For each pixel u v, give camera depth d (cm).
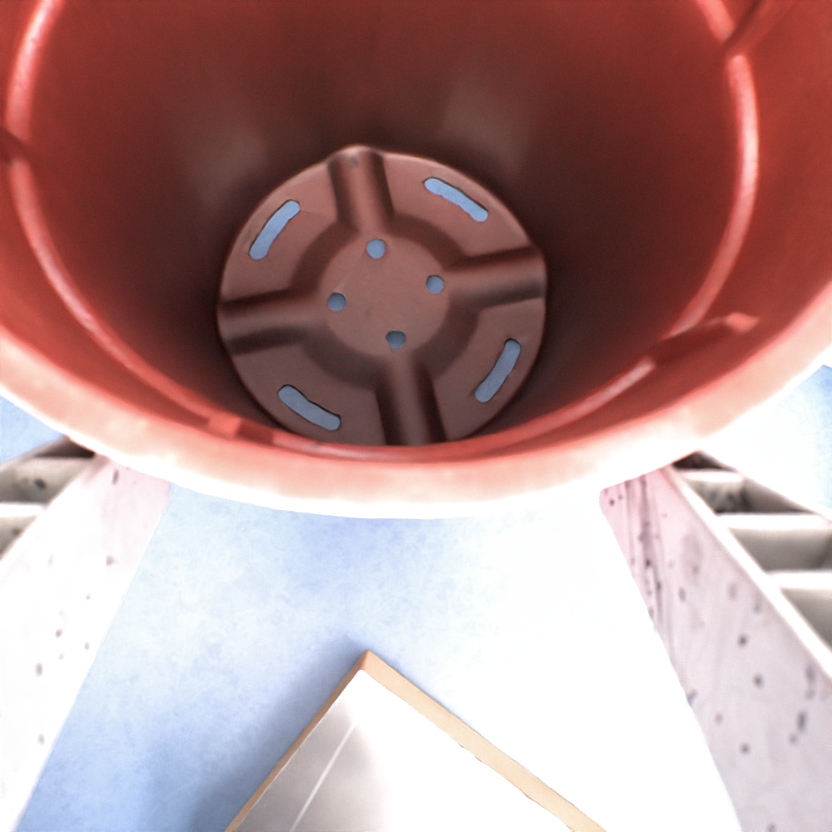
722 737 6.9
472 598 23.2
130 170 16.7
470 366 24.2
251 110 20.6
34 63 12.5
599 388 12.3
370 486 7.6
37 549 6.6
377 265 24.0
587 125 19.1
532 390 21.8
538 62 18.9
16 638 6.2
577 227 21.5
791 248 10.6
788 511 8.1
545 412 13.6
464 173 25.2
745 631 6.5
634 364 12.4
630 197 18.1
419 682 22.6
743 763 6.4
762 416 25.1
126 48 15.1
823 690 5.3
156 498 10.2
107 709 21.6
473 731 22.3
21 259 10.9
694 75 14.6
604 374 13.7
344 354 23.6
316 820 19.6
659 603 8.6
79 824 21.0
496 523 23.6
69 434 7.5
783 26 12.2
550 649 23.1
